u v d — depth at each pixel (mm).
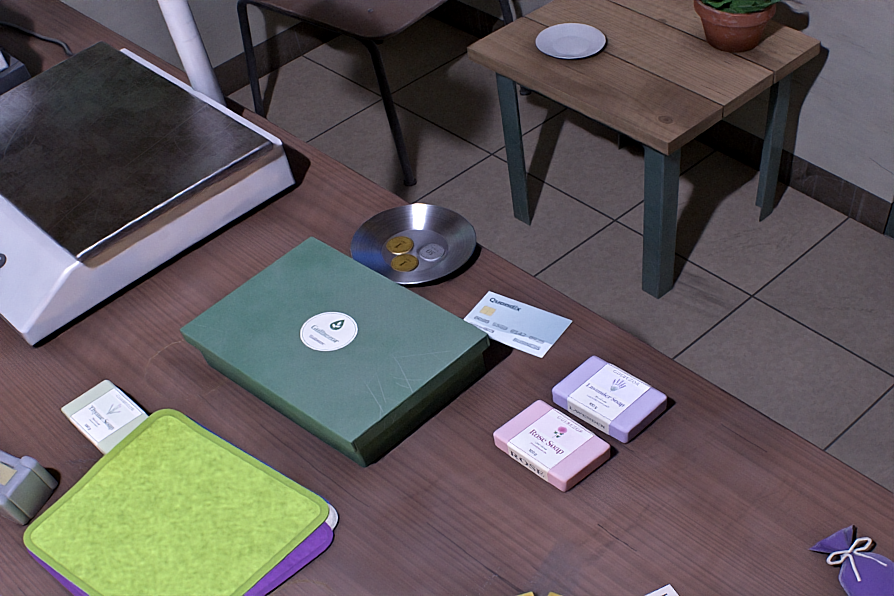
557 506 962
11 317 1109
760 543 918
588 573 917
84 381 1098
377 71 2216
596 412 991
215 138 1164
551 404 1032
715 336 2134
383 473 1000
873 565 868
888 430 1957
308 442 1029
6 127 1218
